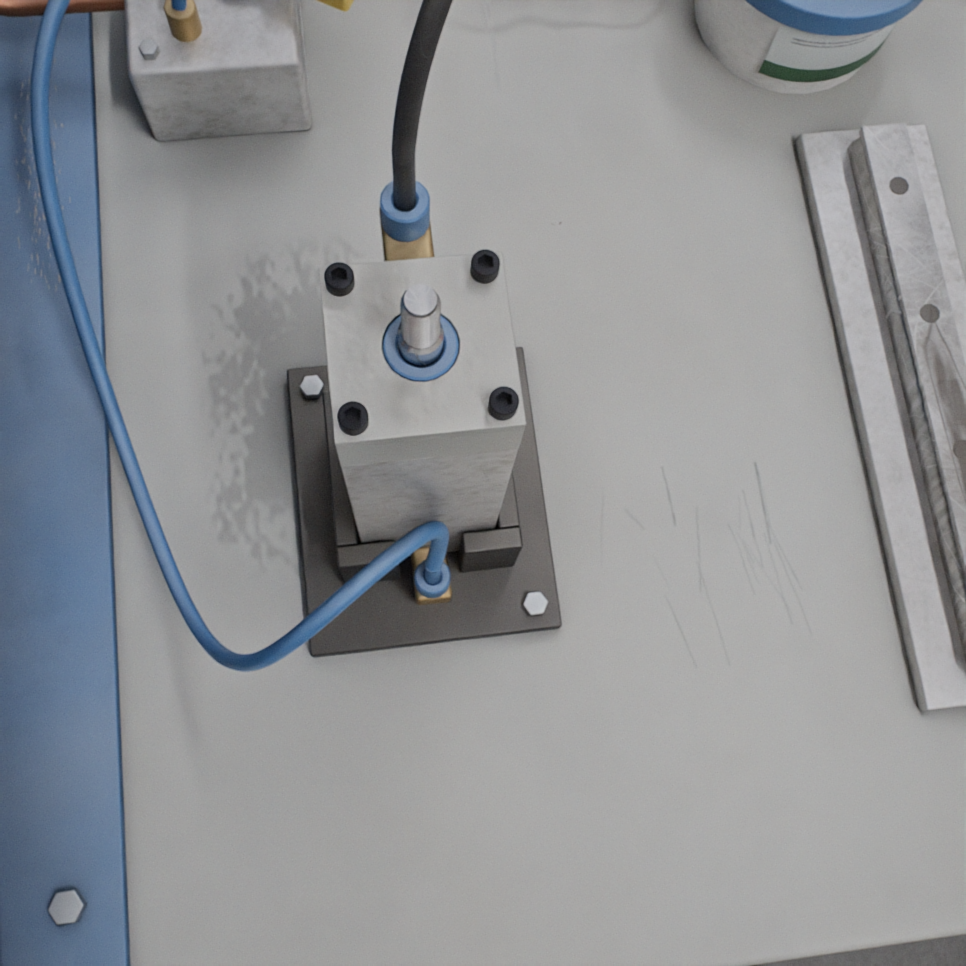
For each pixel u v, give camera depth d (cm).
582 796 42.9
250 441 45.8
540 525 44.8
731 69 51.6
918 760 44.0
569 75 51.2
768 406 47.5
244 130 48.9
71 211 47.4
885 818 43.4
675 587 45.3
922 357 45.7
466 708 43.5
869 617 45.4
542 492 45.2
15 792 41.2
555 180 49.7
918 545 45.5
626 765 43.3
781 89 51.3
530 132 50.3
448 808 42.5
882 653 45.0
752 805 43.2
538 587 44.1
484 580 44.1
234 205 48.5
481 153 49.9
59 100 48.7
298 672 43.5
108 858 40.8
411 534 34.4
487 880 41.9
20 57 49.1
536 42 51.5
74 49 49.4
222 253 47.9
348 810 42.3
